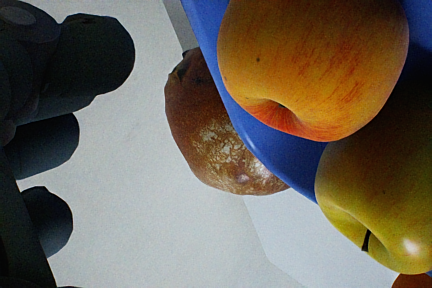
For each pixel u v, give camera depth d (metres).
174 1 0.448
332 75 0.255
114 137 0.553
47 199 0.182
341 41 0.254
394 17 0.265
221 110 0.420
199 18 0.312
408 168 0.287
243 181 0.436
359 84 0.259
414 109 0.296
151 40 0.528
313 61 0.254
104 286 0.654
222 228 0.782
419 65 0.313
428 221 0.287
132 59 0.135
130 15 0.496
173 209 0.679
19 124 0.152
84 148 0.532
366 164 0.293
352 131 0.278
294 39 0.255
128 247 0.652
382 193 0.288
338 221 0.330
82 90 0.130
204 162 0.438
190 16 0.310
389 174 0.288
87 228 0.587
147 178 0.618
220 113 0.420
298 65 0.255
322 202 0.319
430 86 0.305
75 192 0.550
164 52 0.547
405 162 0.288
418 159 0.287
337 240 0.598
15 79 0.111
